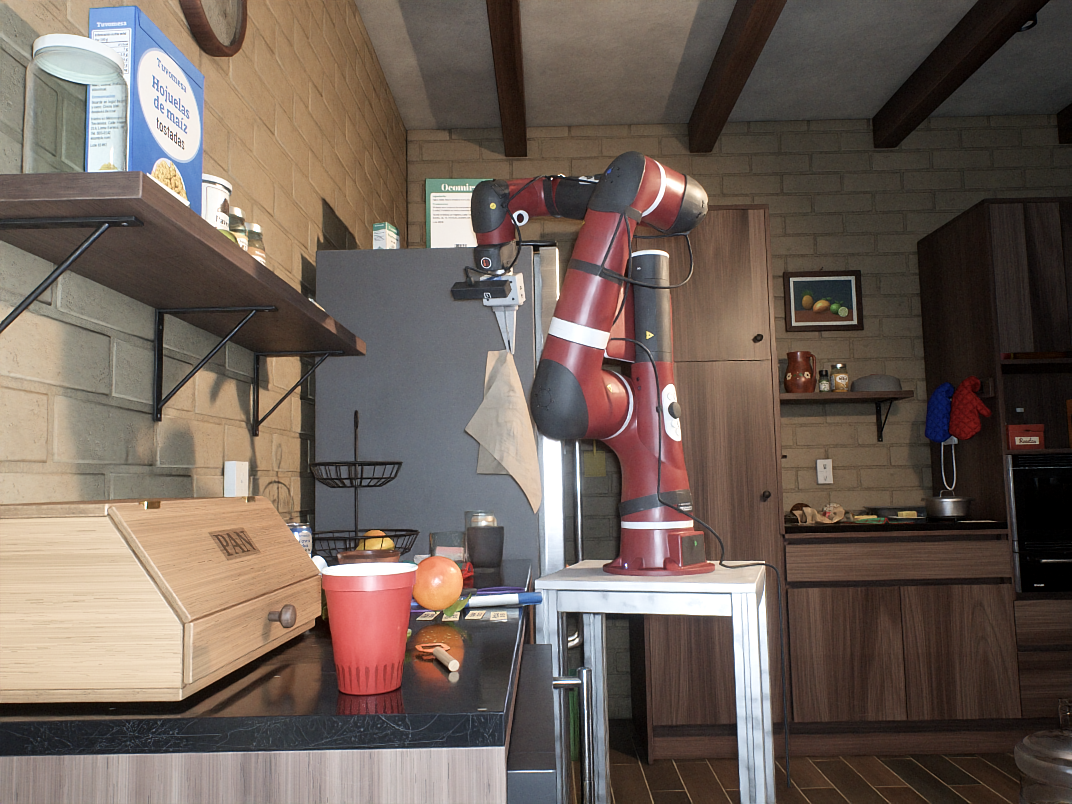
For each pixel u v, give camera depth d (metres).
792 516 3.815
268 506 1.159
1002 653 3.280
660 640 3.296
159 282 1.231
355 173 2.982
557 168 4.128
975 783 2.985
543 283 2.256
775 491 3.346
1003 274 3.418
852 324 4.023
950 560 3.314
